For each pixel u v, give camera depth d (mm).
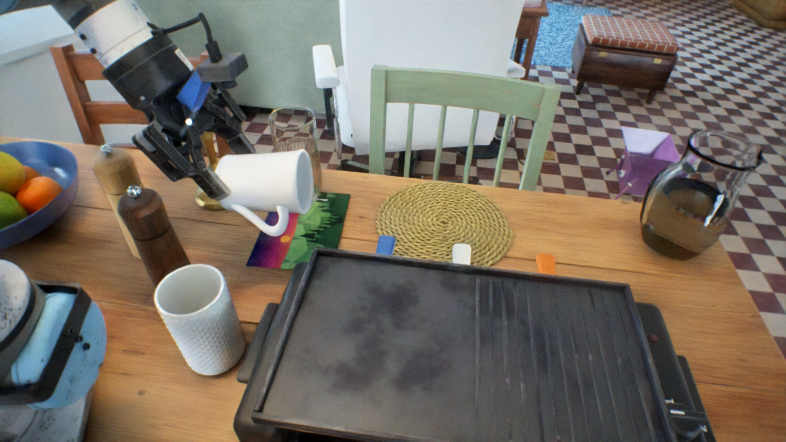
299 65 2041
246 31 1965
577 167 2170
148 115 446
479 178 2079
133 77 424
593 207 771
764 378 537
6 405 326
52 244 669
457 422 391
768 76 3074
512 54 3167
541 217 748
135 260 651
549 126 861
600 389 417
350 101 1309
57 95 1328
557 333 461
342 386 413
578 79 2655
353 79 1265
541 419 393
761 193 2061
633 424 392
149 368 526
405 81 882
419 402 404
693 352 563
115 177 557
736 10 4217
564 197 789
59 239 677
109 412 485
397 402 403
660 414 398
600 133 2414
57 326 334
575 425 392
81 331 363
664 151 1870
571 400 409
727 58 3289
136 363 530
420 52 1233
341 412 395
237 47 2019
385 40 1190
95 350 381
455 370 428
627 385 419
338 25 1895
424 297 492
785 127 2540
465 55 1263
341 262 527
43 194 663
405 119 1350
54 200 631
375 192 784
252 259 658
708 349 567
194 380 517
